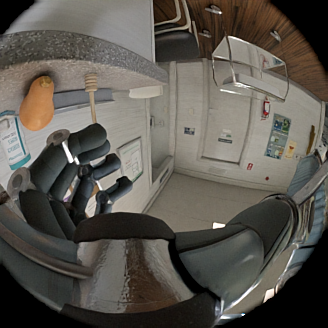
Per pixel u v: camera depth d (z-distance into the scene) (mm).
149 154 1321
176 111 2021
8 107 62
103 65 95
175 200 1851
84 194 64
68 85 133
